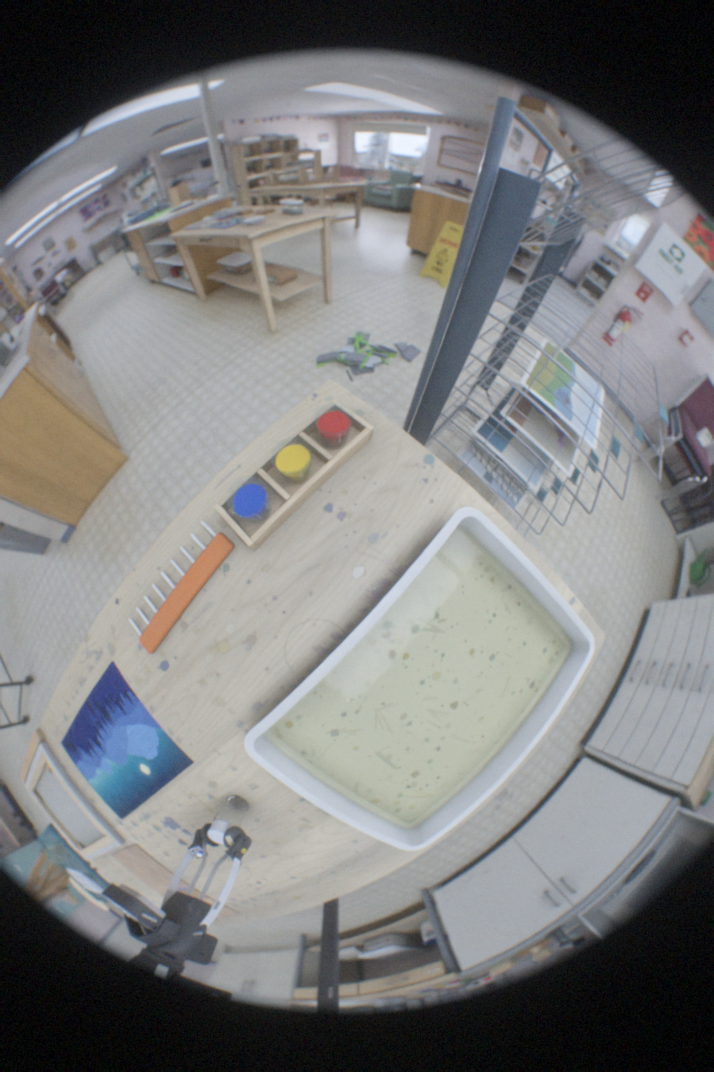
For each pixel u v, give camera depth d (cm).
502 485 82.3
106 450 107.4
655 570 111.2
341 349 142.8
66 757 24.0
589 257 155.1
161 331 155.2
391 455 40.3
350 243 196.2
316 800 22.9
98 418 105.0
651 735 45.7
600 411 55.6
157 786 25.8
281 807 26.8
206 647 33.0
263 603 34.8
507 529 37.7
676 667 54.9
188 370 140.4
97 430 95.2
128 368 145.1
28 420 56.8
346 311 154.2
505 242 19.9
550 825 55.4
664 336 67.1
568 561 113.1
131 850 18.2
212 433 127.5
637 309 72.7
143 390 137.7
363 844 24.7
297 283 134.3
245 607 34.6
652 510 122.6
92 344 161.7
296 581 35.6
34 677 87.3
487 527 31.5
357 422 38.7
